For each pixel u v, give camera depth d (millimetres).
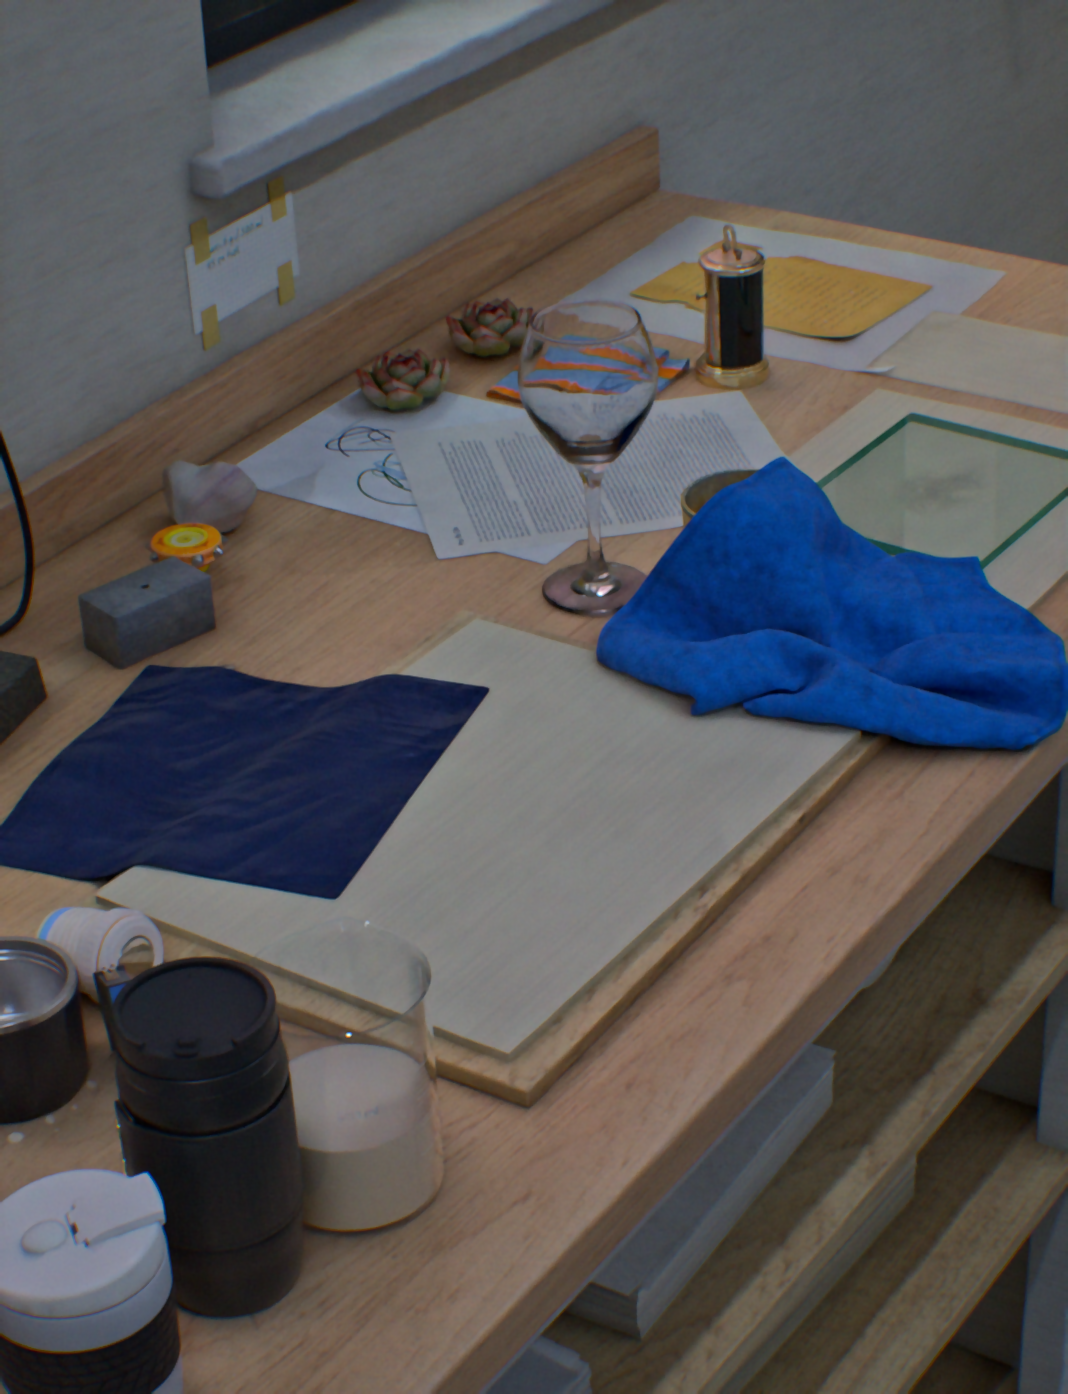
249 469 2177
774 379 2275
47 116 1972
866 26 2974
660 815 1701
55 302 2029
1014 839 2132
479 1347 1349
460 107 2391
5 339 1995
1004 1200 2140
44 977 1544
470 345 2320
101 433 2109
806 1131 1868
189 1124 1297
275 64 2301
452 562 2031
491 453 2178
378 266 2350
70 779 1779
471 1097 1508
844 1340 2018
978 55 3224
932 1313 2037
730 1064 1521
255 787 1745
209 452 2192
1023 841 2128
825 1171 1842
